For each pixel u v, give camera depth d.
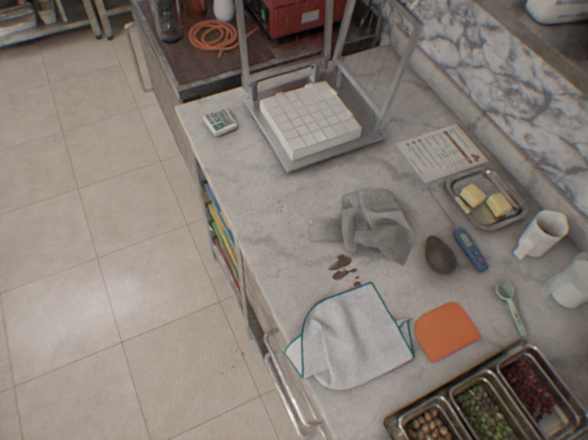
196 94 1.396
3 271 1.998
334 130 1.200
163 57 1.440
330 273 1.036
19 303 1.919
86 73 2.731
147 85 2.683
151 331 1.869
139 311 1.915
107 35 2.940
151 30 1.516
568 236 1.104
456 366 0.926
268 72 1.236
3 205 2.192
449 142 1.267
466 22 1.192
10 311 1.898
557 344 0.956
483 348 0.948
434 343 0.949
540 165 1.134
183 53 1.448
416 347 0.946
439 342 0.950
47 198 2.221
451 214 1.134
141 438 1.646
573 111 0.998
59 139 2.434
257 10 1.481
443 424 0.855
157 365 1.793
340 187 1.172
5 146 2.399
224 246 1.703
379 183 1.182
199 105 1.324
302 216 1.120
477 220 1.125
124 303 1.932
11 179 2.279
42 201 2.210
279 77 1.400
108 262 2.037
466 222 1.122
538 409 0.878
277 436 1.664
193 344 1.844
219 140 1.251
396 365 0.914
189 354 1.821
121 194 2.244
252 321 1.684
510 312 0.994
